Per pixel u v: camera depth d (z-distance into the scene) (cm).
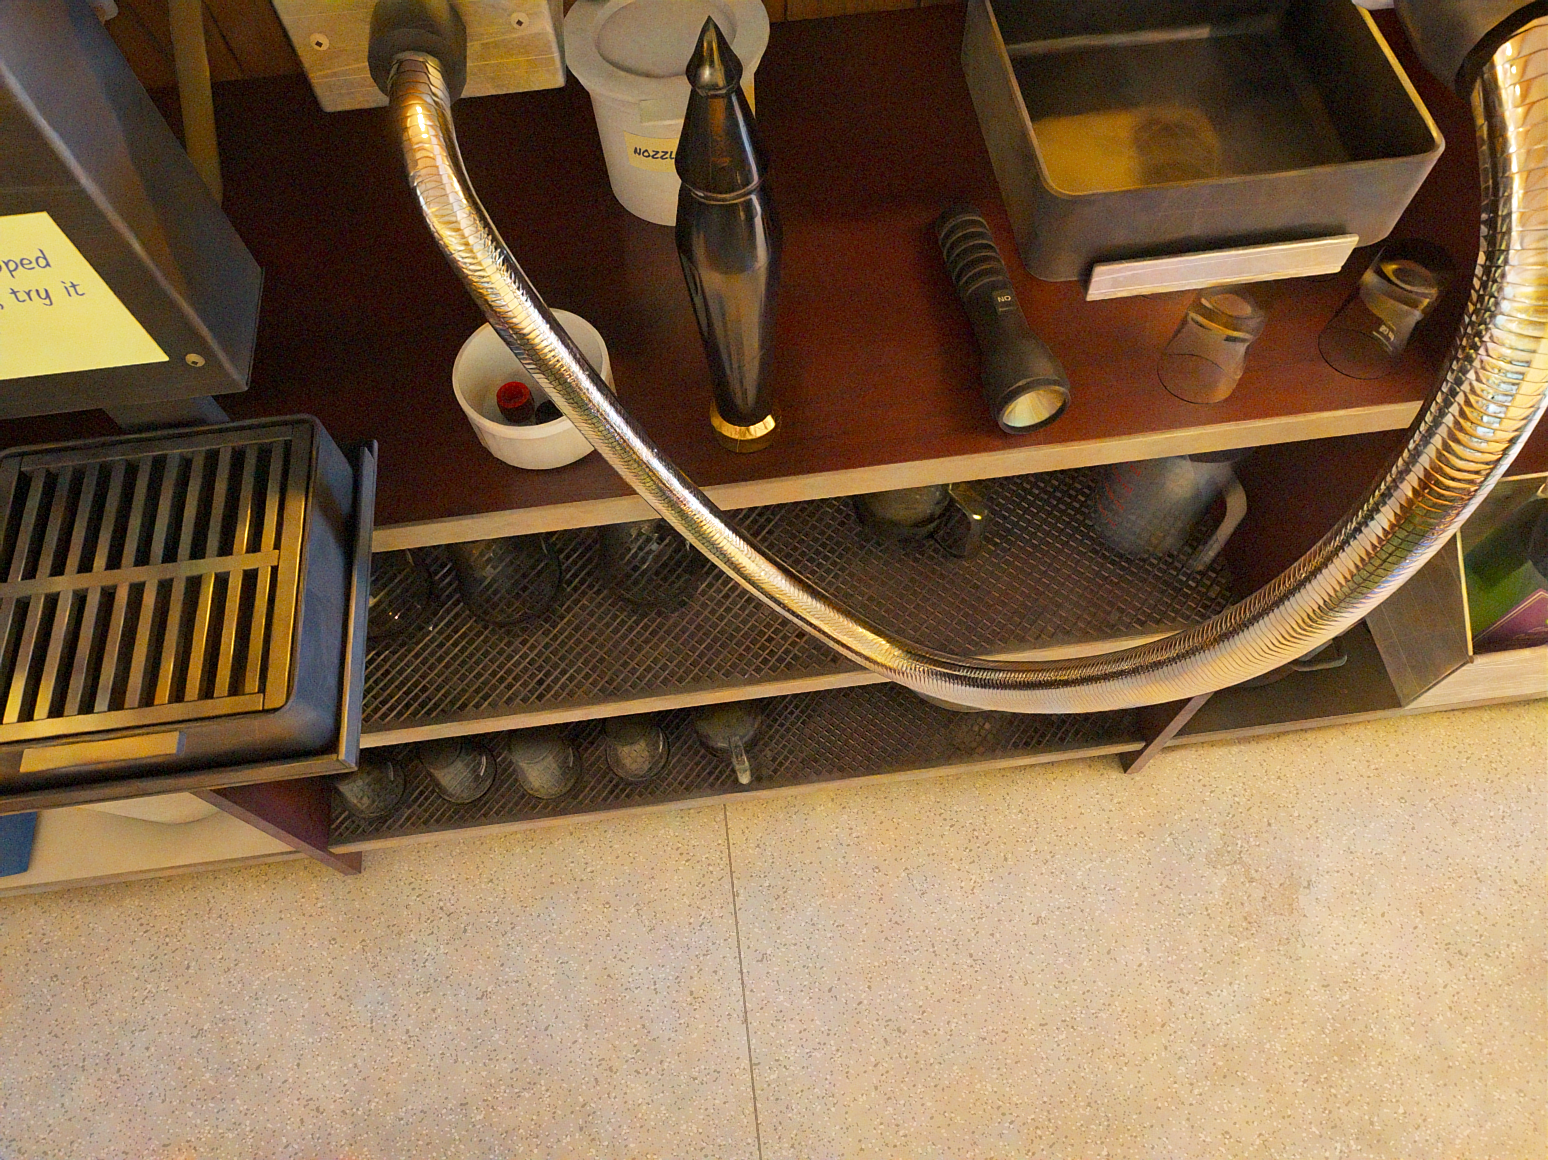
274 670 42.0
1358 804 126.1
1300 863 123.1
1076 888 122.6
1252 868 123.0
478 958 120.8
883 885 123.3
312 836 113.6
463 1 39.1
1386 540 25.1
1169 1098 112.3
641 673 91.0
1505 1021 114.8
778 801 128.2
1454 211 60.6
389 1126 113.2
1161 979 117.8
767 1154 111.0
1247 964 118.2
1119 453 63.5
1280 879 122.4
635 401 64.7
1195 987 117.3
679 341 66.8
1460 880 121.7
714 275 48.9
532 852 126.2
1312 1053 113.9
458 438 63.8
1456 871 122.2
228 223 44.1
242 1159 112.1
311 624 43.7
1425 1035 114.4
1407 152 34.7
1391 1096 111.8
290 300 69.3
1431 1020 115.1
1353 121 37.3
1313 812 125.8
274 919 123.5
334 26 39.4
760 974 119.2
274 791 106.2
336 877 125.5
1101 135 39.0
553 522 62.5
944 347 66.0
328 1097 114.6
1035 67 40.8
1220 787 127.5
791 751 120.7
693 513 48.4
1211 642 32.3
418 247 71.2
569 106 77.2
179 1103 114.8
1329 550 26.7
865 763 119.8
